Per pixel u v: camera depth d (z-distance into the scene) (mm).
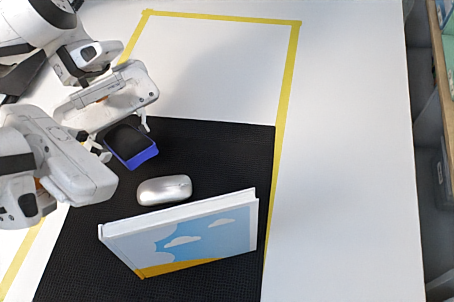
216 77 919
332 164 758
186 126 837
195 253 605
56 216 736
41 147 490
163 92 903
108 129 848
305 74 904
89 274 664
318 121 822
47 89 937
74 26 612
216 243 589
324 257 655
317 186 733
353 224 684
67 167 482
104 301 636
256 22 1026
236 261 659
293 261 654
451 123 896
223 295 628
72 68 618
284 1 1070
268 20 1027
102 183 491
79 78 589
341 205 707
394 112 821
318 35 979
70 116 641
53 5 546
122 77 609
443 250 1011
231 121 839
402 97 843
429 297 907
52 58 630
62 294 648
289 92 875
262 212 707
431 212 1073
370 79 880
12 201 429
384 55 921
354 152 771
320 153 775
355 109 833
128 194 750
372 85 869
